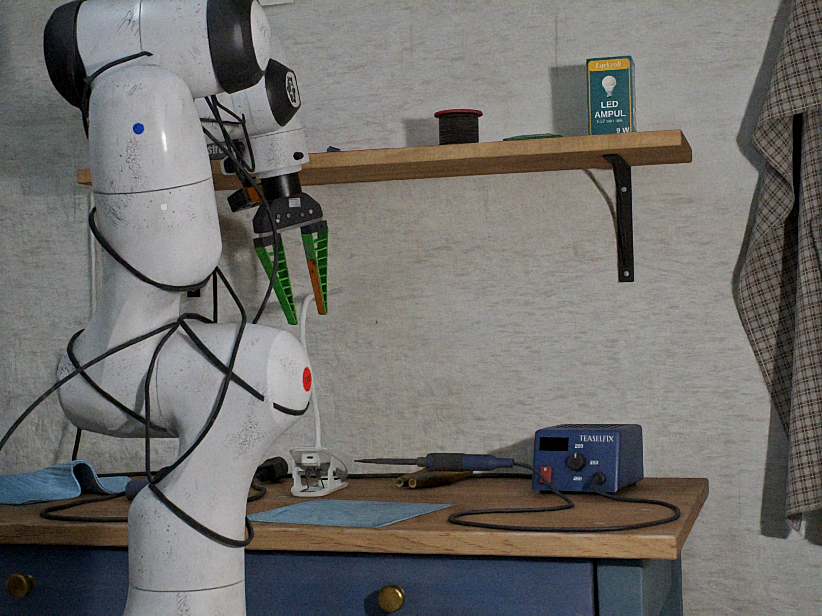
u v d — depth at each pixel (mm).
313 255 1795
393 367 2029
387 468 2029
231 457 1209
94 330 1228
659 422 1914
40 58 2214
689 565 1899
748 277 1864
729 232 1889
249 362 1193
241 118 1621
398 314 2029
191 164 1180
